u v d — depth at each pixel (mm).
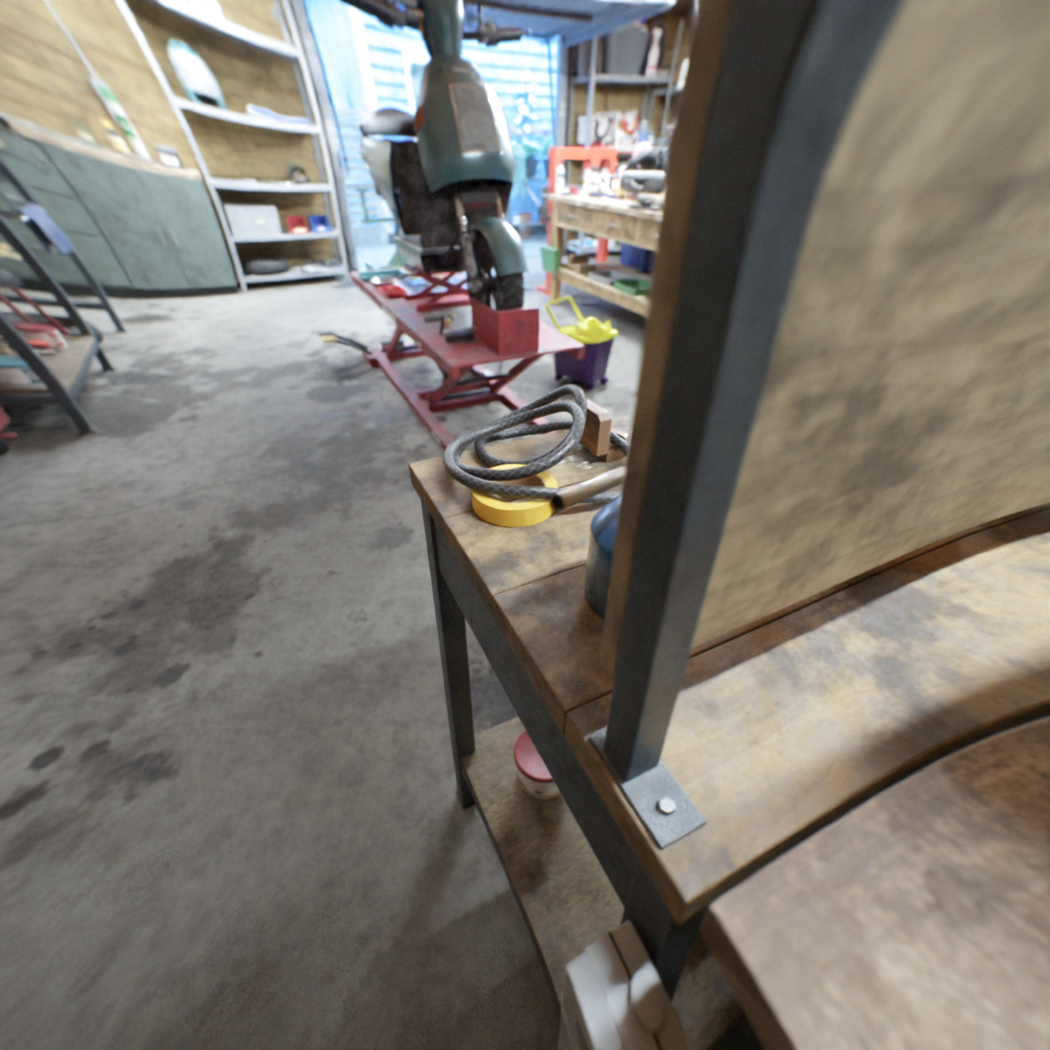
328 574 1830
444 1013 939
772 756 401
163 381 3226
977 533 634
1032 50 231
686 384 221
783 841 357
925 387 335
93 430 2665
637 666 320
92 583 1781
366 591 1764
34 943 1077
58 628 1627
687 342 214
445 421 2818
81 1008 1009
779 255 187
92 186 4328
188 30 4588
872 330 281
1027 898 322
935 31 207
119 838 1166
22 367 2523
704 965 828
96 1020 996
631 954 396
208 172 4884
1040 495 520
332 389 3144
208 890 1080
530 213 7694
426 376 3333
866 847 325
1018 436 430
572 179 6345
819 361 275
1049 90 245
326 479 2329
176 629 1618
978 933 306
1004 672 472
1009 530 639
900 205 242
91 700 1425
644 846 358
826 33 155
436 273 2619
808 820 364
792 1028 270
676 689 336
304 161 5104
